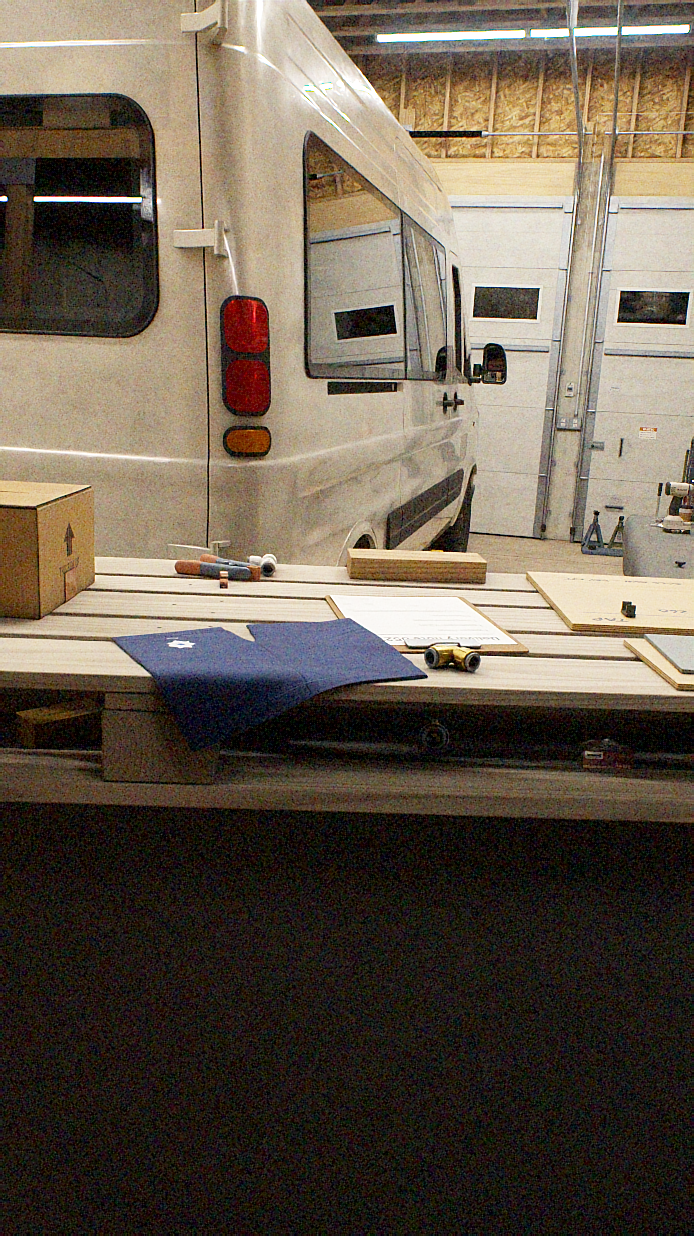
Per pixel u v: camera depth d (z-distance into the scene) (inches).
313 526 127.17
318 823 49.87
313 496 125.57
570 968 52.37
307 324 116.98
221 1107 53.89
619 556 339.50
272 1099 53.86
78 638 50.43
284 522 114.04
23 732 52.48
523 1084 54.09
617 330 345.12
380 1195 55.64
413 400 187.29
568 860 50.79
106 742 45.24
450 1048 53.38
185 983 51.92
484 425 363.82
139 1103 53.67
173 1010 52.30
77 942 51.14
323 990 52.27
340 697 44.99
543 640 53.90
